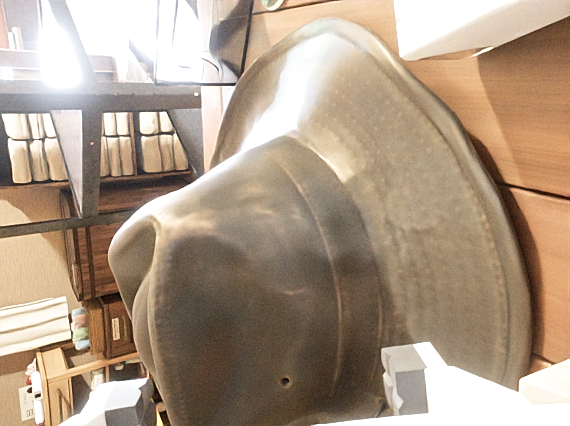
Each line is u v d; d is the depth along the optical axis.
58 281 2.759
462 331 0.248
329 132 0.292
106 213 1.835
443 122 0.228
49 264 2.713
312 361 0.277
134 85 1.460
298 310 0.264
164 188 2.628
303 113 0.311
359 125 0.273
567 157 0.200
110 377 3.058
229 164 0.300
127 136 2.509
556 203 0.206
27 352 2.777
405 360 0.145
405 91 0.239
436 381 0.136
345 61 0.275
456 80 0.239
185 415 0.274
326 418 0.375
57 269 2.740
